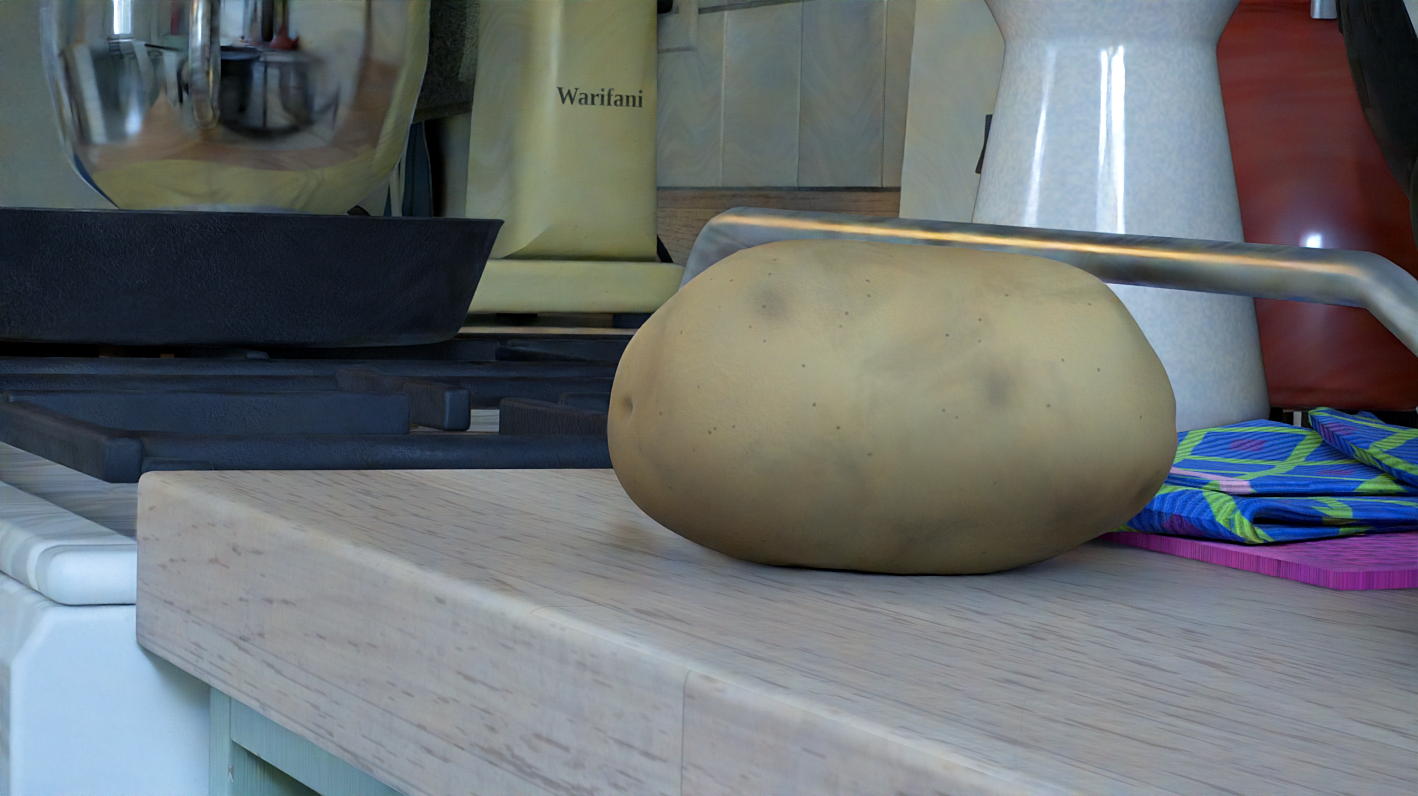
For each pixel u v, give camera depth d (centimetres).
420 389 96.7
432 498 64.3
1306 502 58.0
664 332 51.2
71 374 101.4
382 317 120.1
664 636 44.0
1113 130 69.4
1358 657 43.7
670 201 202.9
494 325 167.6
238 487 65.6
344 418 90.6
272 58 158.1
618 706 43.5
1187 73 70.1
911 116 159.5
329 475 69.3
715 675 40.8
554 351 133.5
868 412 49.9
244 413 89.4
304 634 57.3
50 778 69.4
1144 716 37.8
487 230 124.5
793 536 51.2
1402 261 94.0
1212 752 35.3
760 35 194.2
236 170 159.7
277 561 58.9
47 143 291.5
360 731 54.2
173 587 66.1
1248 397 70.0
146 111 158.9
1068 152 69.6
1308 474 61.0
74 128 162.2
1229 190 70.7
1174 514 56.2
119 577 69.7
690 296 51.1
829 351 49.9
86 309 115.6
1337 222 94.3
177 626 65.8
